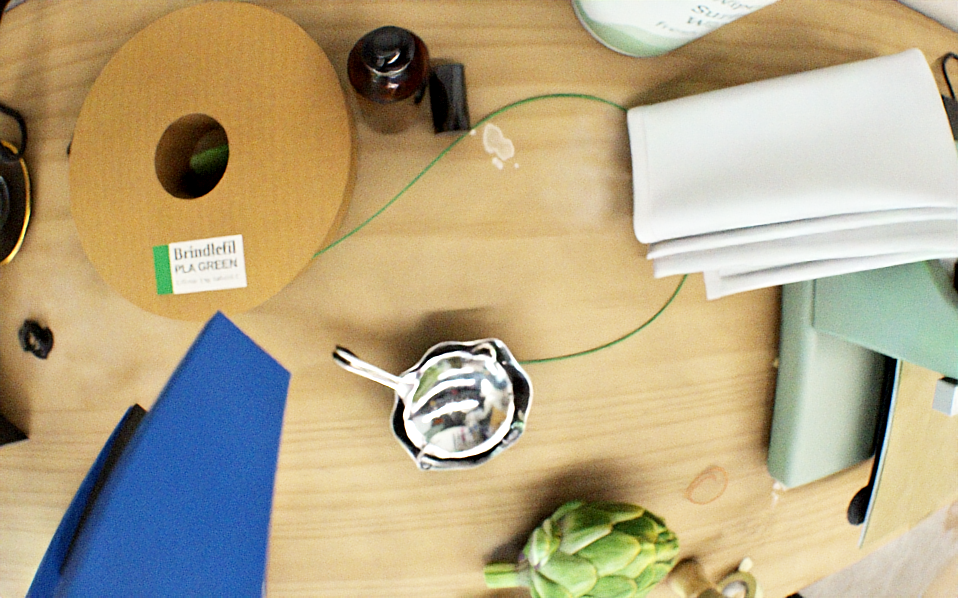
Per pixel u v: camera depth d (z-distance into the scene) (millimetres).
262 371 62
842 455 420
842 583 1786
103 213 281
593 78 385
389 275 384
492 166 384
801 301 396
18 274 327
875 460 402
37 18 292
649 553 348
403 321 391
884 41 426
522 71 376
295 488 396
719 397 445
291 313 376
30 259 329
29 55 297
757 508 477
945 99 347
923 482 397
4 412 339
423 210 381
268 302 372
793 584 514
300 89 293
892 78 249
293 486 396
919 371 367
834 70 276
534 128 384
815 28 410
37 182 320
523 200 391
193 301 301
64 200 329
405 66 228
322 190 305
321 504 402
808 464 412
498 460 419
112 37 315
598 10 340
